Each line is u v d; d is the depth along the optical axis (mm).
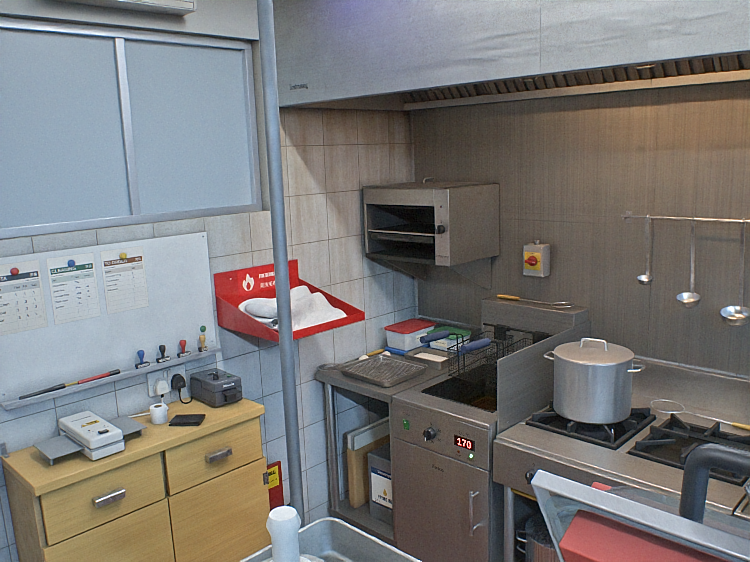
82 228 2146
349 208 2926
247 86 2539
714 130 2215
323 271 2857
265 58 1030
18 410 2016
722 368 2325
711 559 430
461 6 1879
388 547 838
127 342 2238
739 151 2171
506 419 2273
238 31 2424
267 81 1037
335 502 2947
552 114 2622
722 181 2224
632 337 2542
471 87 2750
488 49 1841
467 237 2723
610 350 2237
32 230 2036
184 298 2376
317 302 2542
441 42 1948
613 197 2504
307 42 2351
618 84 2339
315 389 2899
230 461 2267
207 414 2266
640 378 2517
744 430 2178
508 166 2804
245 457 2311
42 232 2058
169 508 2117
